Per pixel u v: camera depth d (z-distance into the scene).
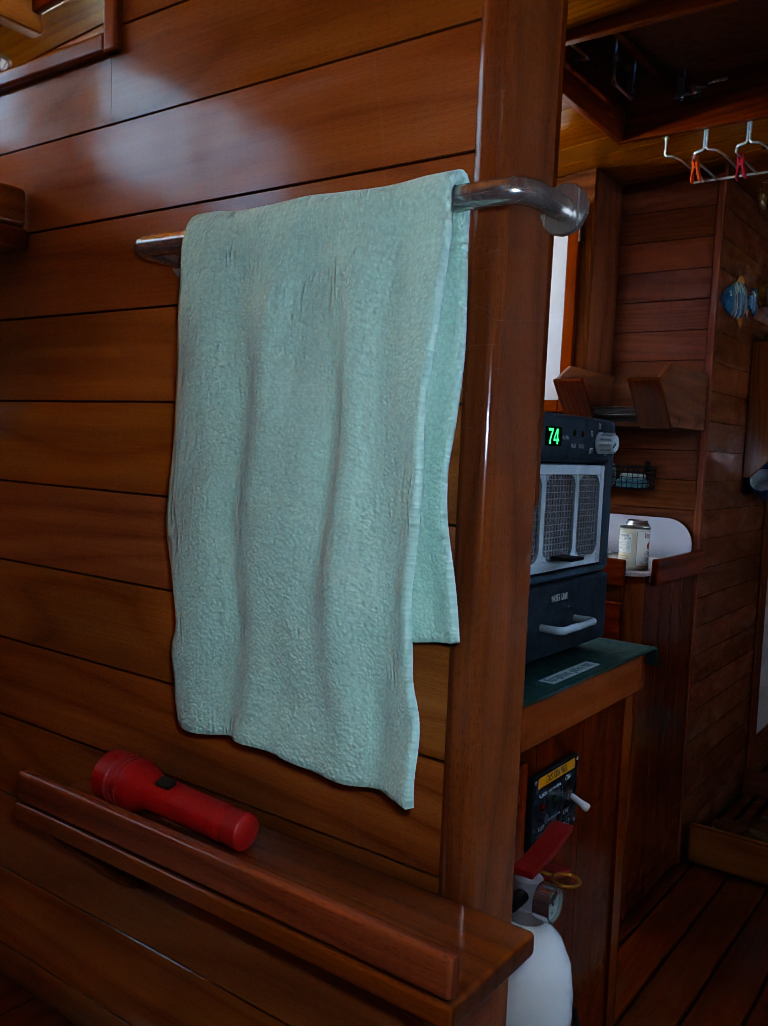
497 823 0.676
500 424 0.630
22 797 0.794
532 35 0.622
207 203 0.788
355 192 0.608
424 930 0.613
